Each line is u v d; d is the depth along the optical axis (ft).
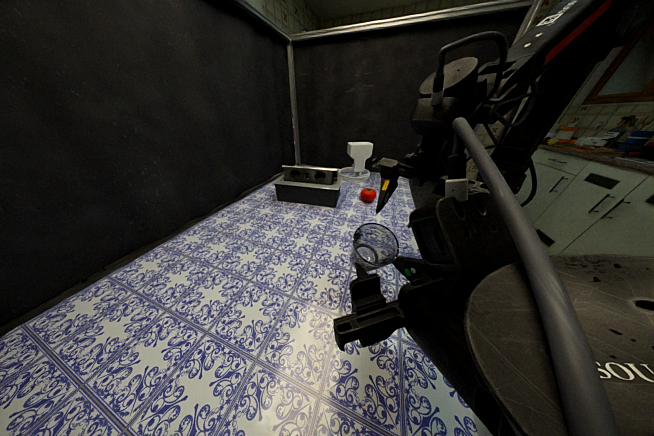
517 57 0.741
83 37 0.890
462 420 0.563
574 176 4.727
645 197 3.413
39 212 0.862
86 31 0.898
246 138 2.077
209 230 1.468
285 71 2.522
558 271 0.165
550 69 1.009
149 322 0.821
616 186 3.858
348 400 0.601
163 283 1.010
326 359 0.701
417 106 0.622
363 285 0.470
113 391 0.618
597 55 0.936
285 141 2.925
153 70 1.158
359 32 2.112
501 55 0.557
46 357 0.702
